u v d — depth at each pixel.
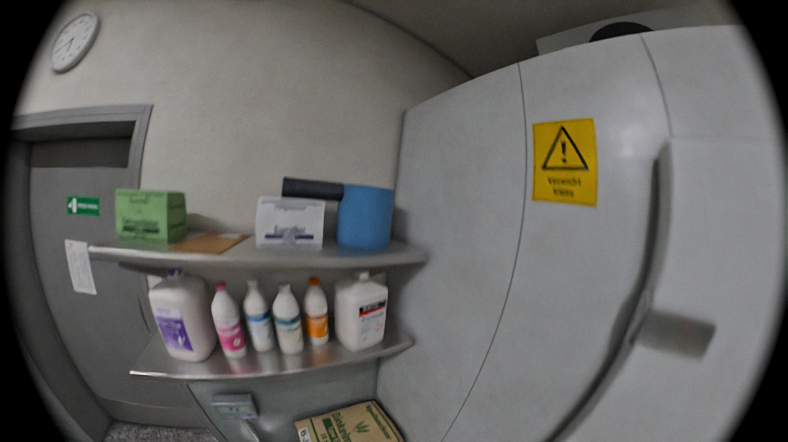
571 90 0.266
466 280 0.538
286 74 0.537
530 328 0.350
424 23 0.715
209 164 0.444
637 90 0.137
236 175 0.511
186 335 0.270
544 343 0.310
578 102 0.259
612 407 0.100
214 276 0.486
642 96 0.132
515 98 0.398
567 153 0.301
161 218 0.250
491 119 0.472
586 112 0.248
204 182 0.442
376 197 0.586
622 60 0.141
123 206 0.171
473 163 0.534
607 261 0.226
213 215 0.476
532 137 0.373
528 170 0.390
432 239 0.674
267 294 0.614
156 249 0.220
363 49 0.687
